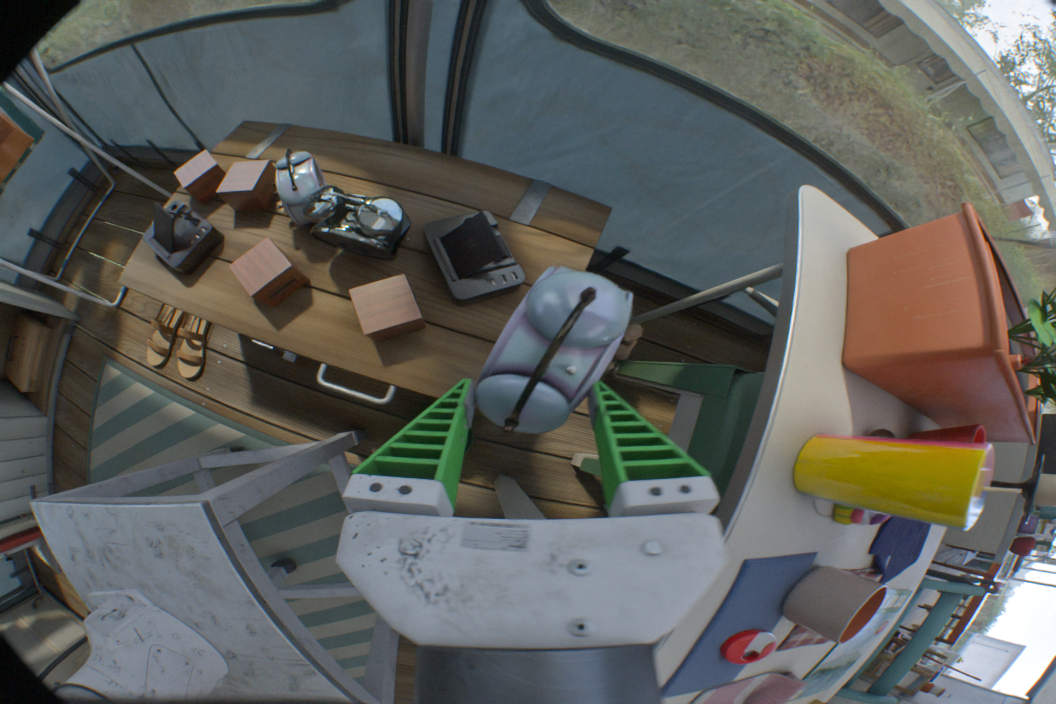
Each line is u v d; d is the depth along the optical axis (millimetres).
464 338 468
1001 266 195
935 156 1288
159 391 620
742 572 230
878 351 245
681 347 1069
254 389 726
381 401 435
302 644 197
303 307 409
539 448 921
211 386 685
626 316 169
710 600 223
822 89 1395
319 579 696
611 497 131
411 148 467
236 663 146
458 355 463
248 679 142
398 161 460
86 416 494
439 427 147
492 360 176
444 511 115
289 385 758
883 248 260
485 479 873
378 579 74
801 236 290
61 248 433
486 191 496
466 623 65
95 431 503
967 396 225
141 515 157
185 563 165
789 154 373
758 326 1024
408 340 447
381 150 453
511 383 167
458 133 491
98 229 518
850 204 417
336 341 419
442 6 208
